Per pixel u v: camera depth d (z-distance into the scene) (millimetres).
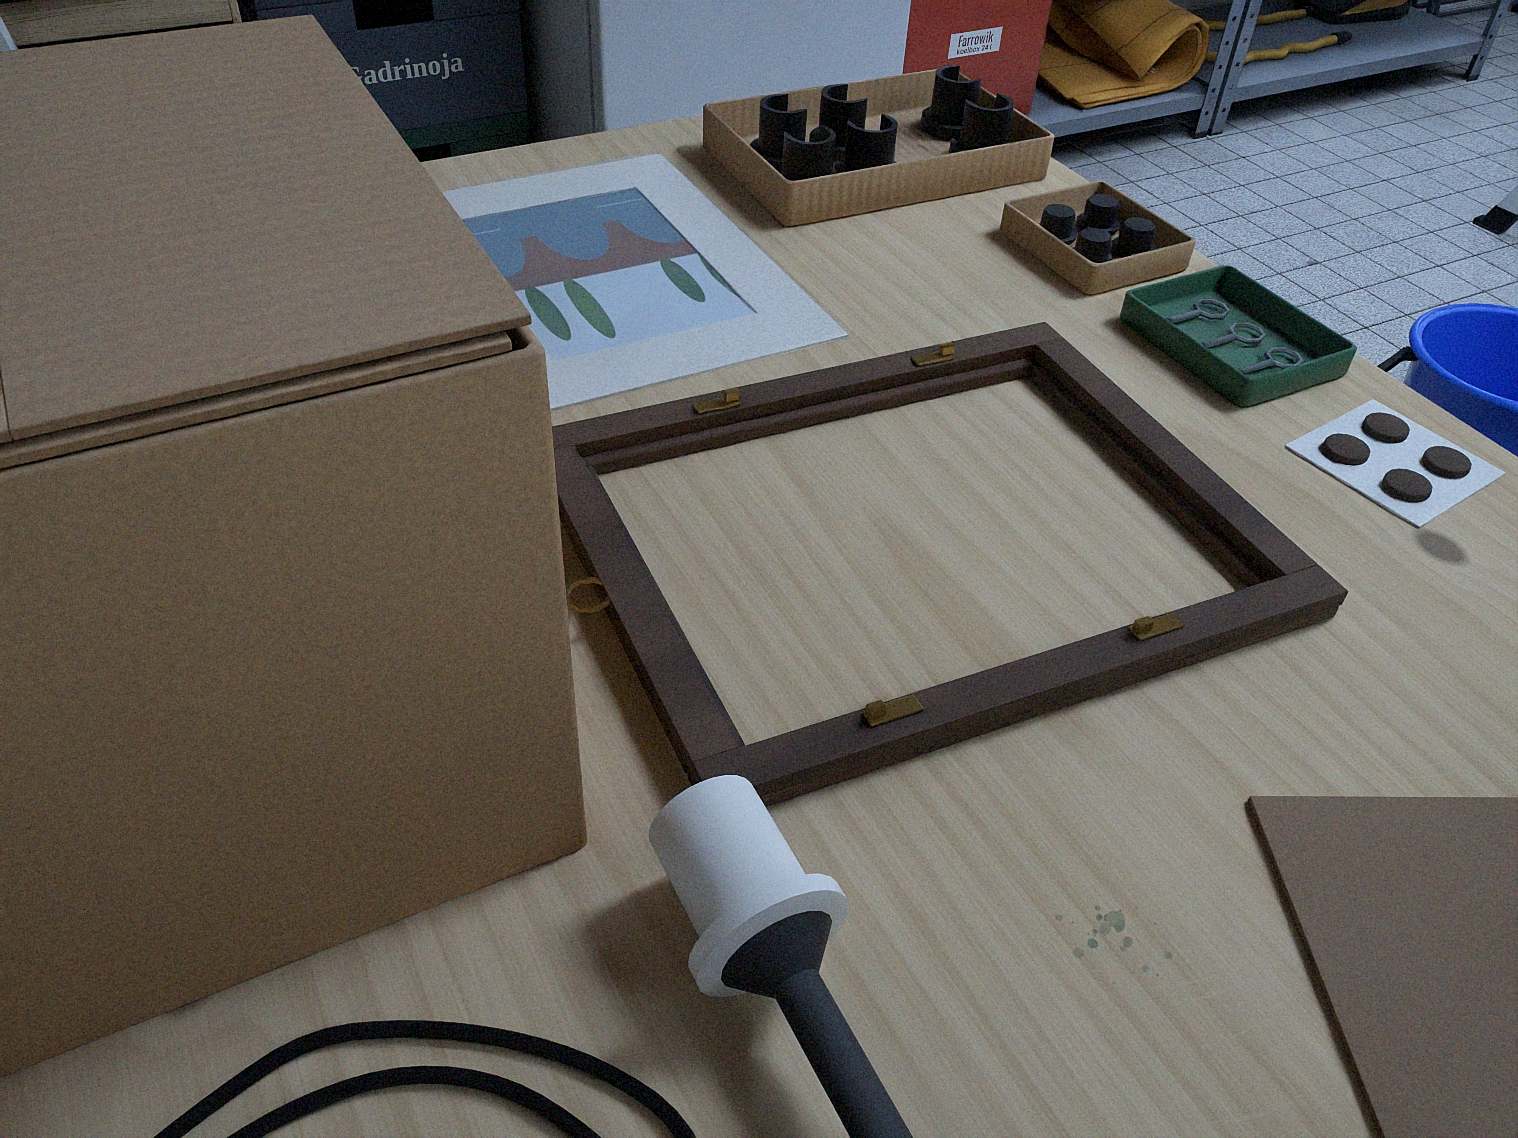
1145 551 556
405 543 308
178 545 278
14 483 252
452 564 320
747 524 558
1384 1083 373
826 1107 364
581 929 404
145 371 265
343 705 332
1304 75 2797
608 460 577
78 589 273
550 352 654
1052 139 817
